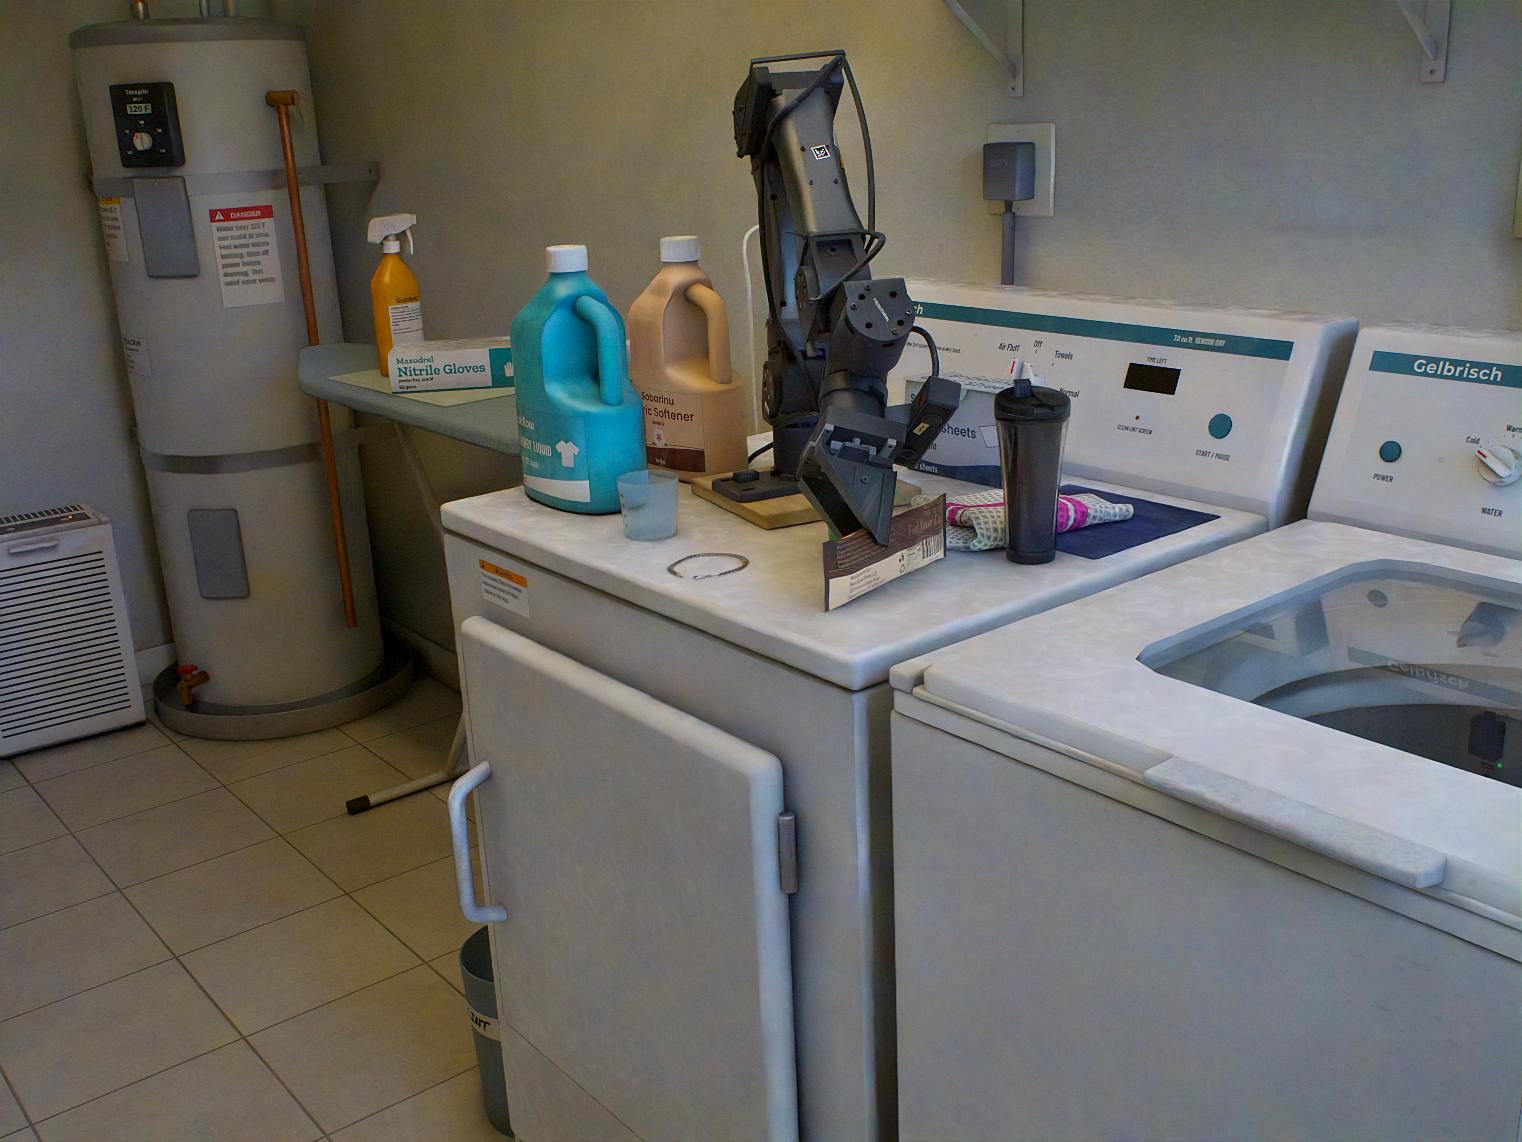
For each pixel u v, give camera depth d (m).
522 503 1.662
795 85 1.455
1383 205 1.577
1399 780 0.902
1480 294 1.519
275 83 3.134
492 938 1.841
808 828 1.268
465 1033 2.291
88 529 3.324
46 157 3.381
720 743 1.290
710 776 1.300
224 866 2.834
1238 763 0.934
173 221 3.093
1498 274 1.501
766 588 1.341
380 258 3.459
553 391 1.587
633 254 2.665
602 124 2.650
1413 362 1.398
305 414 3.315
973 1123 1.183
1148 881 0.982
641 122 2.559
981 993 1.140
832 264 1.376
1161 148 1.772
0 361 3.411
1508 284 1.496
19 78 3.315
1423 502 1.374
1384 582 1.309
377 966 2.481
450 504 1.673
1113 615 1.199
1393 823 0.852
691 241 1.670
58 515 3.389
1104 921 1.022
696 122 2.442
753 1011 1.332
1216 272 1.752
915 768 1.141
